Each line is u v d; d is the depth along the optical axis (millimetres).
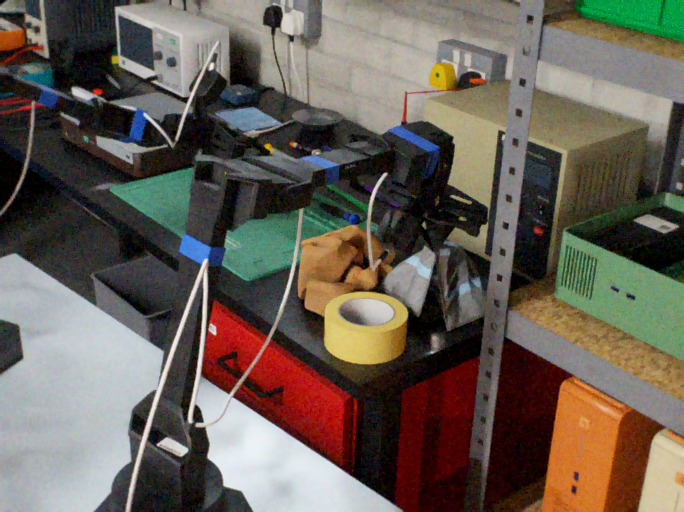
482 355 1430
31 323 1604
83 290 3116
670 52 1109
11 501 1233
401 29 2144
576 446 1451
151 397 1109
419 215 1323
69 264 3265
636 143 1619
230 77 2594
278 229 1788
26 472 1282
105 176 1982
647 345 1301
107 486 1263
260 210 1036
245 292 1586
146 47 2489
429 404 1624
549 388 1843
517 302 1390
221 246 1053
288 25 2323
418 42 2116
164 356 1099
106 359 1519
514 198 1304
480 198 1673
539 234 1591
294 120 2300
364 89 2290
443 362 1469
